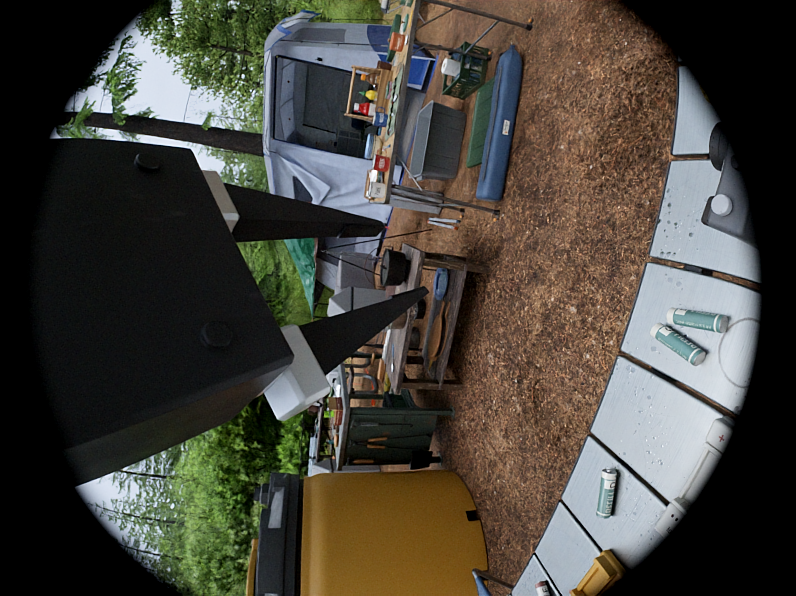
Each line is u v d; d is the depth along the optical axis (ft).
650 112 3.135
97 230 0.195
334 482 5.981
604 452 1.029
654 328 0.875
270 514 5.457
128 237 0.208
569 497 1.139
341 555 4.743
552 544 1.167
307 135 21.328
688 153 0.826
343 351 0.356
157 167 0.251
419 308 9.643
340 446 6.818
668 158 2.943
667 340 0.829
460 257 7.371
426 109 8.536
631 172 3.404
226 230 0.270
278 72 15.586
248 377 0.215
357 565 4.701
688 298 0.818
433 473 6.728
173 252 0.226
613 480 0.946
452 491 6.081
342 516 5.229
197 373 0.191
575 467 1.141
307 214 0.460
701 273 0.791
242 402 0.275
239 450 29.925
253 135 27.853
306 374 0.301
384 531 5.147
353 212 16.119
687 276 0.826
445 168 8.308
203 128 26.897
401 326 6.416
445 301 6.950
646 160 3.209
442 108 7.893
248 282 0.255
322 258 18.601
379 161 5.482
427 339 7.783
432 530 5.303
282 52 11.239
